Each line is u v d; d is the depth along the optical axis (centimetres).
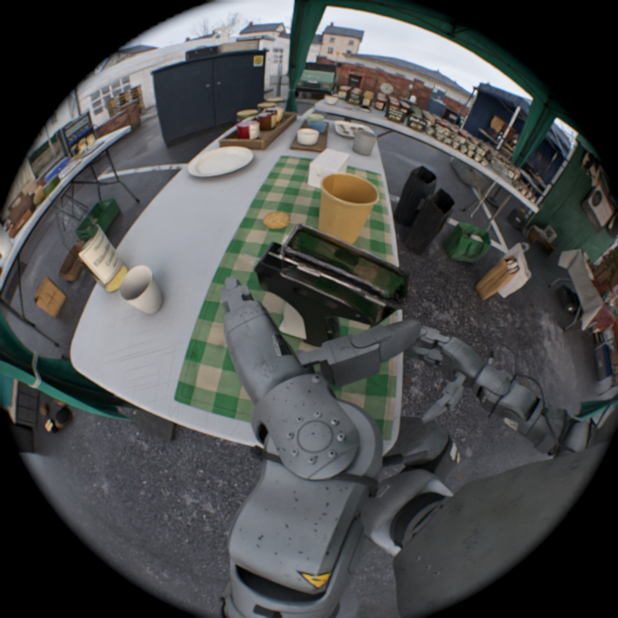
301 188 47.1
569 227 163.7
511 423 19.7
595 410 48.8
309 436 8.4
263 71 170.6
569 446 9.3
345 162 46.4
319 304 20.5
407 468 28.1
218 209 41.6
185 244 36.7
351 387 29.0
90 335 26.2
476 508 9.9
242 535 5.0
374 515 20.5
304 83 318.0
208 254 36.1
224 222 40.0
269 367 12.6
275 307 33.0
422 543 10.5
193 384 26.5
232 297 18.8
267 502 6.4
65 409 64.9
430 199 111.9
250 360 12.9
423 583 5.3
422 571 6.8
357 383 29.4
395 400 28.8
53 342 76.9
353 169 54.9
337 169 42.5
